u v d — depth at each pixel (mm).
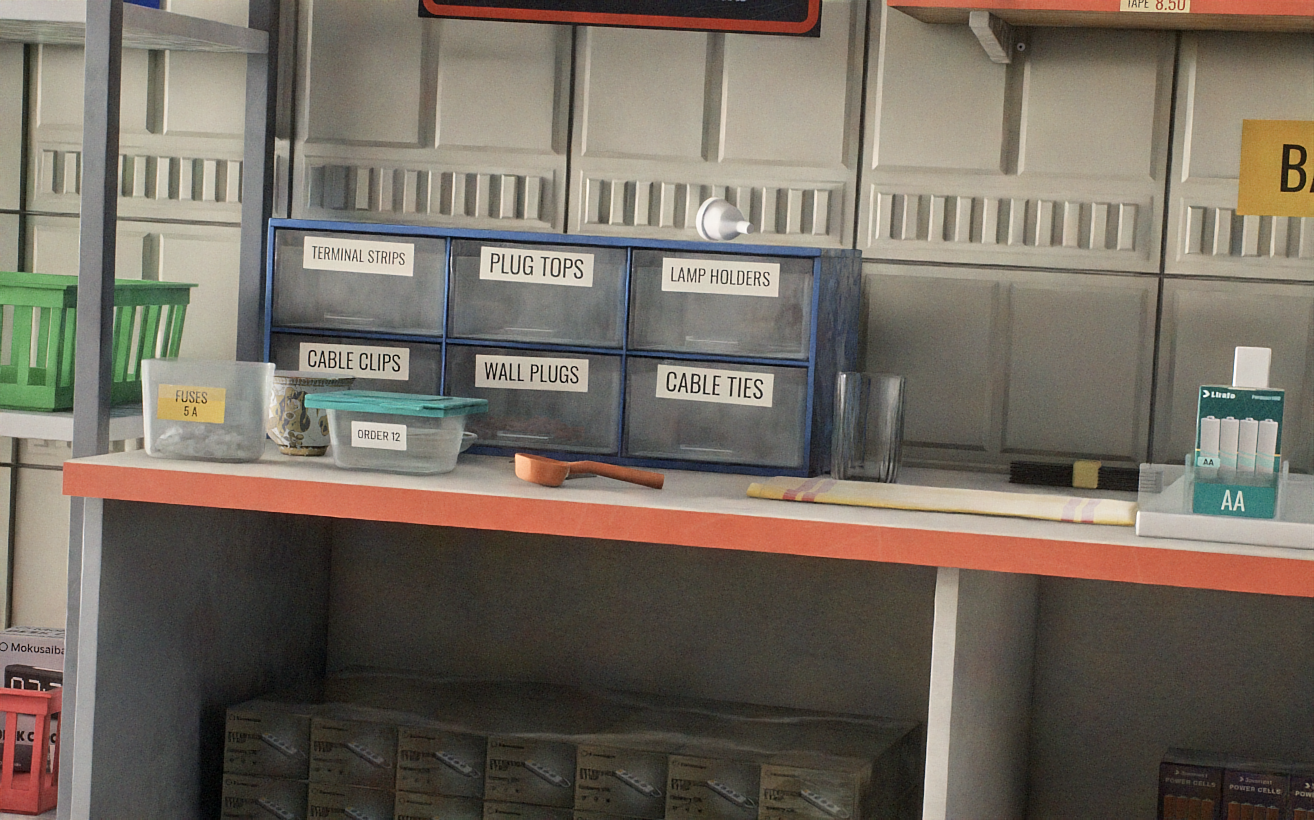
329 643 2912
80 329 2560
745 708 2727
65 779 2589
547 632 2850
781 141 2771
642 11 2798
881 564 2756
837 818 2430
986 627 2394
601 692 2772
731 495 2361
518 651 2859
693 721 2636
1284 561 2115
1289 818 2476
